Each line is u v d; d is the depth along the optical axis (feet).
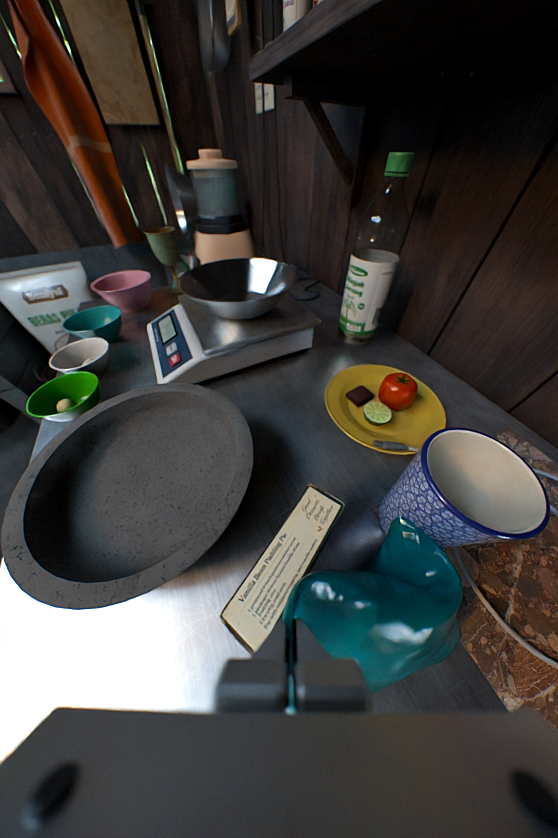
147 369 1.361
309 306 1.910
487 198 0.946
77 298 3.746
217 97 2.931
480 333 1.157
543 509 0.438
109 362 1.408
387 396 1.056
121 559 0.639
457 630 0.525
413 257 1.338
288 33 0.828
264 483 0.903
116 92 2.721
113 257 4.019
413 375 1.337
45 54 2.380
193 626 0.622
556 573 0.699
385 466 0.953
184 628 0.619
